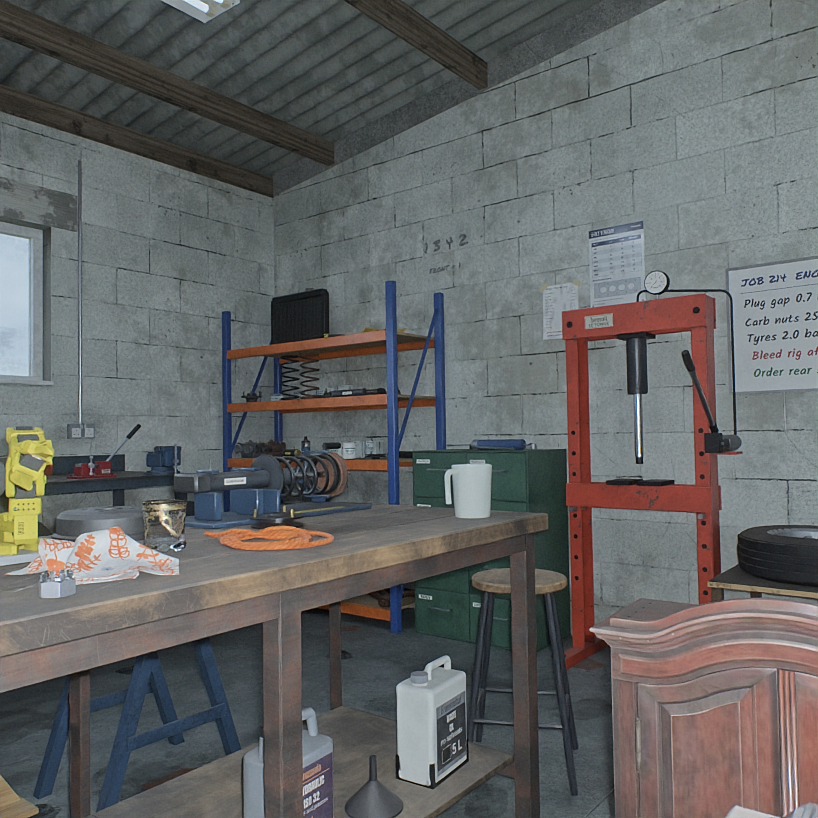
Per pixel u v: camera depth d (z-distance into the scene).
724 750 1.077
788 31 3.356
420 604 4.036
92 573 1.213
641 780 1.144
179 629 1.151
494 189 4.312
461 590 3.871
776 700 1.038
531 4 3.948
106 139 4.457
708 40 3.573
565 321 3.596
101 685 3.266
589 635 3.636
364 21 3.909
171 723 2.209
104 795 2.061
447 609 3.886
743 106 3.473
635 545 3.762
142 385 4.597
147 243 4.656
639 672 1.147
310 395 4.725
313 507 2.230
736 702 1.069
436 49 3.944
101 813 1.749
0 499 3.913
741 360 3.448
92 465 3.595
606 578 3.854
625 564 3.794
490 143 4.335
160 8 3.589
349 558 1.425
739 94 3.484
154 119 4.602
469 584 3.846
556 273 4.057
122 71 3.860
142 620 1.074
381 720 2.294
